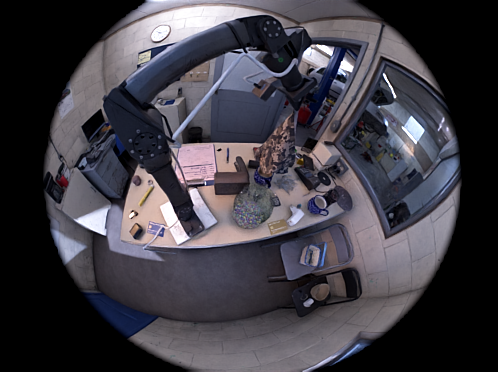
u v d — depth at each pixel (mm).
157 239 336
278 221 506
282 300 820
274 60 145
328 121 856
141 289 494
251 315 662
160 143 137
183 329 282
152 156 139
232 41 85
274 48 110
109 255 515
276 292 887
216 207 489
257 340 256
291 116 328
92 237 450
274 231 474
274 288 919
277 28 75
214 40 75
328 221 932
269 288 914
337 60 1744
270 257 1156
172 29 397
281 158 430
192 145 685
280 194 601
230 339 267
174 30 427
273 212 531
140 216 361
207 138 2165
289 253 823
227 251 1116
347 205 649
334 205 631
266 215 515
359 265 513
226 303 728
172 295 620
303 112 3126
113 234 719
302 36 97
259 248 1205
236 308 705
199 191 515
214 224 443
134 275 566
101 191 748
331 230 808
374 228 490
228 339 265
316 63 4462
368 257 464
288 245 867
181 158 599
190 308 581
